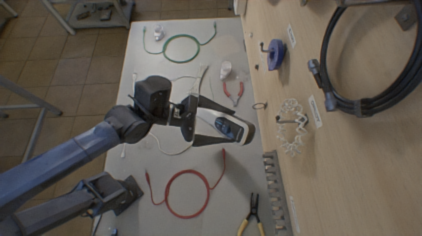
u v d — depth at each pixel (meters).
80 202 0.391
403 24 0.156
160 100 0.394
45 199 1.315
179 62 0.812
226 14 2.090
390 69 0.171
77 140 0.317
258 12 0.583
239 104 0.728
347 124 0.228
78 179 1.367
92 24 1.933
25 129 1.537
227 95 0.735
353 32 0.212
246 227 0.555
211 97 0.742
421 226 0.152
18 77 1.759
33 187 0.260
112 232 0.548
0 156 1.445
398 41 0.163
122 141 0.382
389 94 0.155
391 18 0.168
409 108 0.157
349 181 0.230
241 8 0.756
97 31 2.002
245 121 0.500
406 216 0.164
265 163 0.497
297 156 0.366
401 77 0.145
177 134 0.679
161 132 0.683
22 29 2.028
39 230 0.322
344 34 0.226
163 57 0.831
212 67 0.805
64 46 1.917
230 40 0.869
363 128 0.205
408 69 0.140
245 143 0.485
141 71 0.800
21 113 1.599
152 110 0.414
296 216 0.384
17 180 0.254
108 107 1.614
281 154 0.450
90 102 1.637
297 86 0.352
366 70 0.197
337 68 0.241
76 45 1.921
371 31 0.189
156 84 0.385
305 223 0.348
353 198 0.225
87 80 1.735
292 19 0.358
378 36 0.182
